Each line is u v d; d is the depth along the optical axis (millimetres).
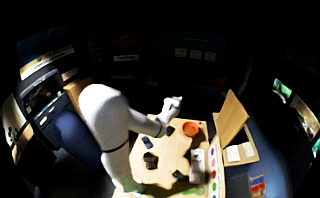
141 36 2574
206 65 2689
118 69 3374
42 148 595
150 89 2977
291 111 854
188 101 2650
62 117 609
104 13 2153
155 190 487
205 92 2698
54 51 1084
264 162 907
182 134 927
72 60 1734
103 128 137
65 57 1478
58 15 702
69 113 707
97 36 2363
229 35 2004
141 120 298
